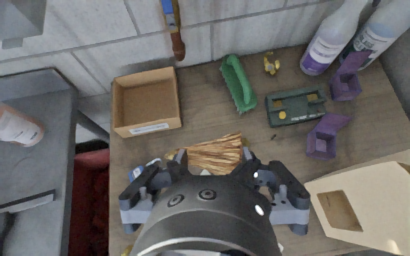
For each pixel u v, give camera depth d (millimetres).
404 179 267
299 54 639
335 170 528
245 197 91
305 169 533
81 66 582
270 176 172
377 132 551
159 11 470
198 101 611
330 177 404
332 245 478
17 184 547
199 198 82
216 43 592
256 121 581
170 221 73
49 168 555
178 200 84
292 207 127
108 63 589
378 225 323
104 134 848
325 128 514
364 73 605
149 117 599
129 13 462
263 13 525
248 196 94
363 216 348
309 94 572
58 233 503
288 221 127
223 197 84
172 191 96
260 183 177
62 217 517
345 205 501
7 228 502
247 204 87
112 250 502
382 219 314
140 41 538
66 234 521
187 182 98
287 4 513
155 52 583
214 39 577
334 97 576
